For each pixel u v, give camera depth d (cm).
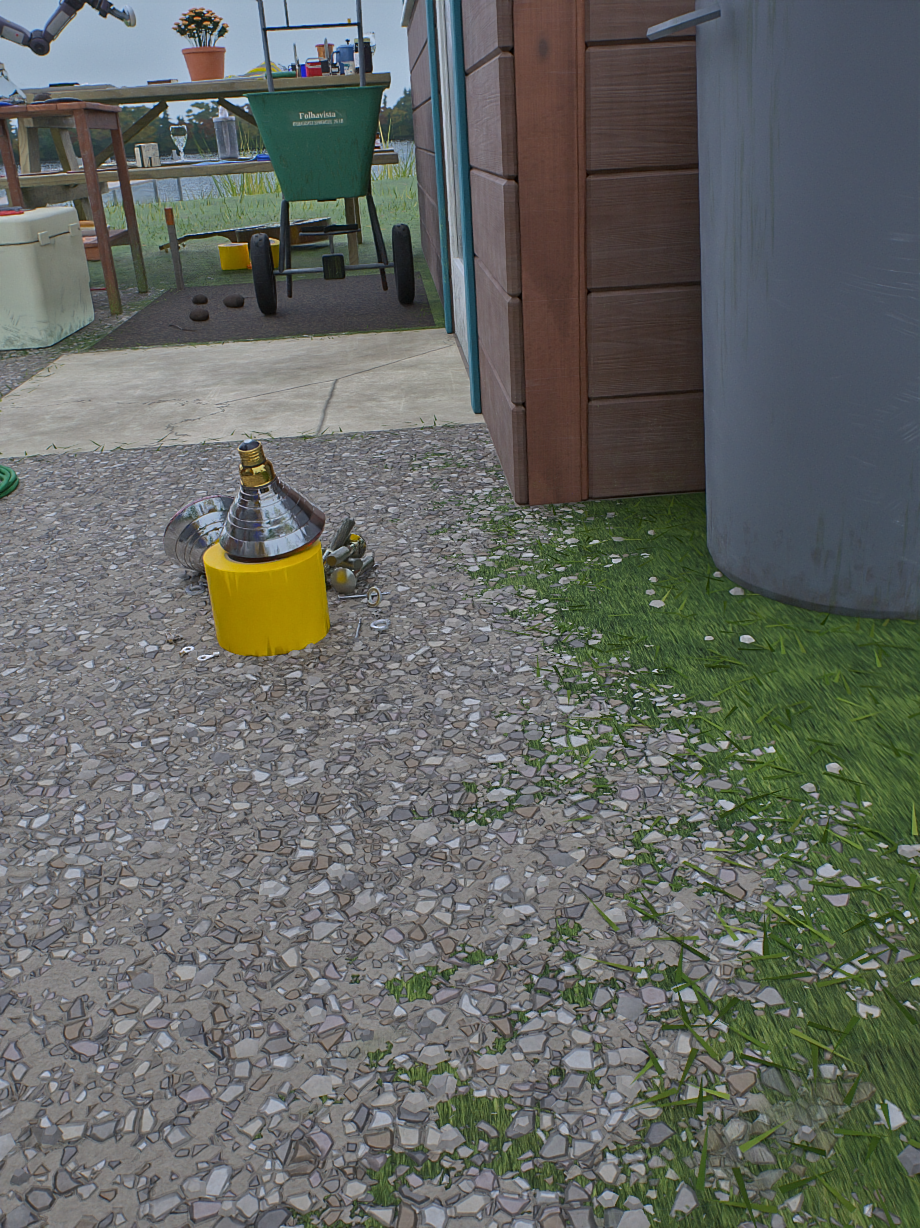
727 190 110.3
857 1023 66.0
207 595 134.6
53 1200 58.0
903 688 103.3
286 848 85.6
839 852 81.2
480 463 180.6
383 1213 56.2
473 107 175.7
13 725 106.7
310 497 168.8
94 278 477.5
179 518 133.9
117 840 87.9
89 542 155.3
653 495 160.2
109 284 365.2
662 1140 59.3
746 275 111.1
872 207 99.3
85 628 127.4
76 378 268.6
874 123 96.2
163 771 97.2
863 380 106.5
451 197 270.7
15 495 179.0
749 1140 58.9
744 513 122.6
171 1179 58.8
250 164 425.2
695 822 85.7
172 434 210.8
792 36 97.7
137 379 263.0
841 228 101.4
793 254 105.4
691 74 136.8
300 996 70.8
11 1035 69.1
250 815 90.1
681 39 135.5
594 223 143.4
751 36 101.2
